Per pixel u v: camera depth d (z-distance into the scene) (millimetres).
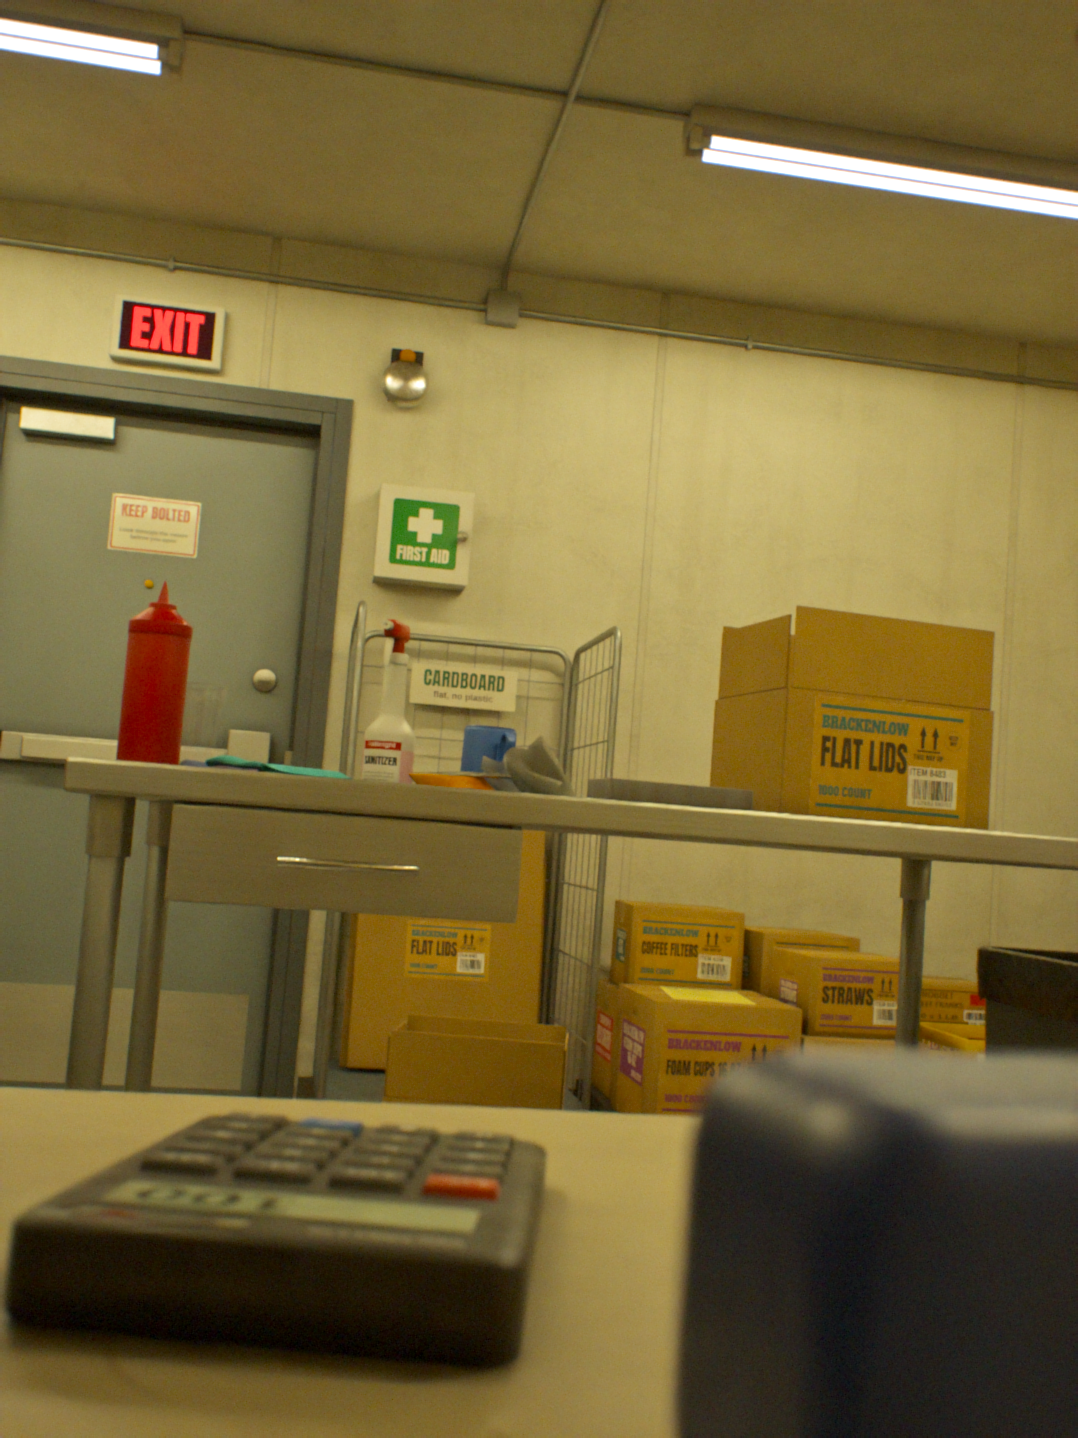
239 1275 262
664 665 4364
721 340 4446
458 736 4242
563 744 4242
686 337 4432
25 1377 242
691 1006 3445
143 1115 452
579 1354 271
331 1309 261
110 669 4185
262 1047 4167
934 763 2158
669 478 4408
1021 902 4507
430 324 4314
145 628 1753
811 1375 101
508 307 4316
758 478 4457
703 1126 121
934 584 4532
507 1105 3094
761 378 4481
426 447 4286
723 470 4439
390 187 3859
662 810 1690
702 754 4365
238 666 4248
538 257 4247
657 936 3883
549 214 3950
